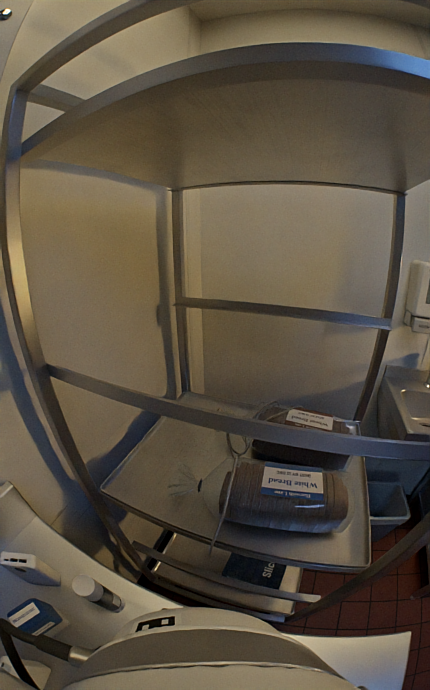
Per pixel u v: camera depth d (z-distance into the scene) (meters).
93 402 0.523
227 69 0.118
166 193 0.672
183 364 0.799
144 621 0.053
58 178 0.338
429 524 0.171
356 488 0.455
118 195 0.495
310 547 0.344
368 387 0.607
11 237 0.235
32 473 0.357
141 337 0.679
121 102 0.154
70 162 0.285
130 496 0.461
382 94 0.112
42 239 0.346
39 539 0.281
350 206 0.709
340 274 0.810
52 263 0.378
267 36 0.494
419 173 0.260
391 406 0.726
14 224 0.234
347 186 0.444
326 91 0.133
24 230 0.308
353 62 0.084
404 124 0.146
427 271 0.610
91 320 0.494
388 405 0.759
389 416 0.728
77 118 0.167
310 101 0.156
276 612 0.536
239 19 0.471
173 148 0.298
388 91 0.105
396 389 0.766
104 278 0.512
